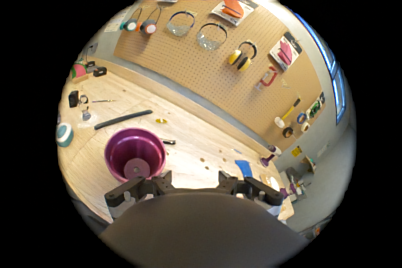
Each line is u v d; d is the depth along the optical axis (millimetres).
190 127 553
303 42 242
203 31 350
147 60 446
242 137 809
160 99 587
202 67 495
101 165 155
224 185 71
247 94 584
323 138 800
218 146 576
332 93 388
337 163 682
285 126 715
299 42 253
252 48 393
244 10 205
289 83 485
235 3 166
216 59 461
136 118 355
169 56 446
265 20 234
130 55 397
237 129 761
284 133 691
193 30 345
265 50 384
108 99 302
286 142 836
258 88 504
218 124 739
